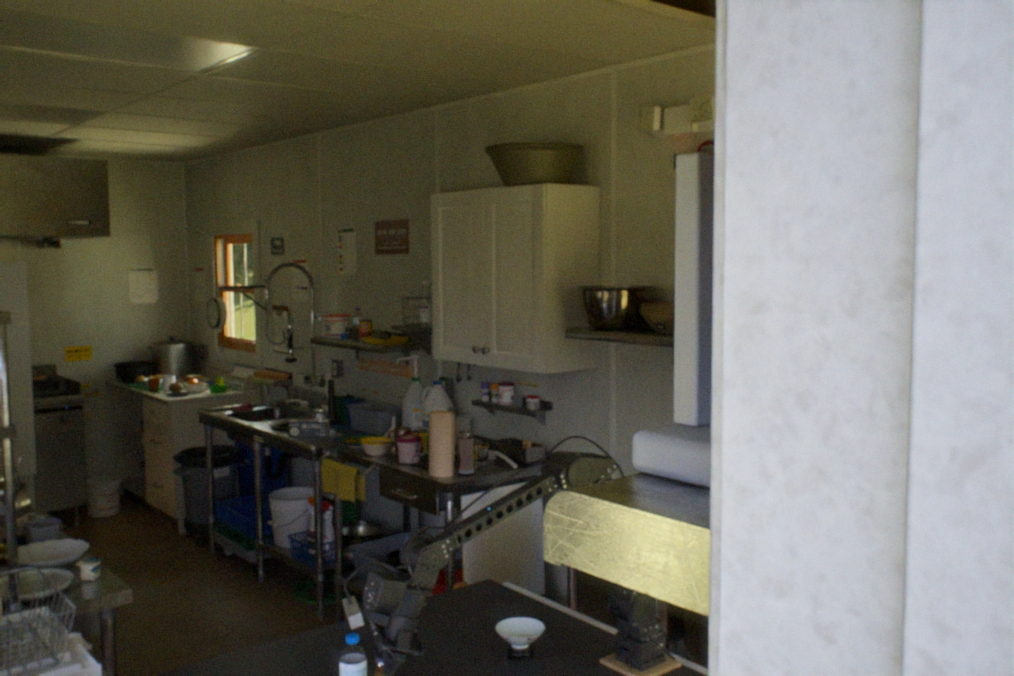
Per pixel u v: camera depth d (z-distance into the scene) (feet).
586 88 12.444
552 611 8.141
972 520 0.494
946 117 0.493
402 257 16.115
